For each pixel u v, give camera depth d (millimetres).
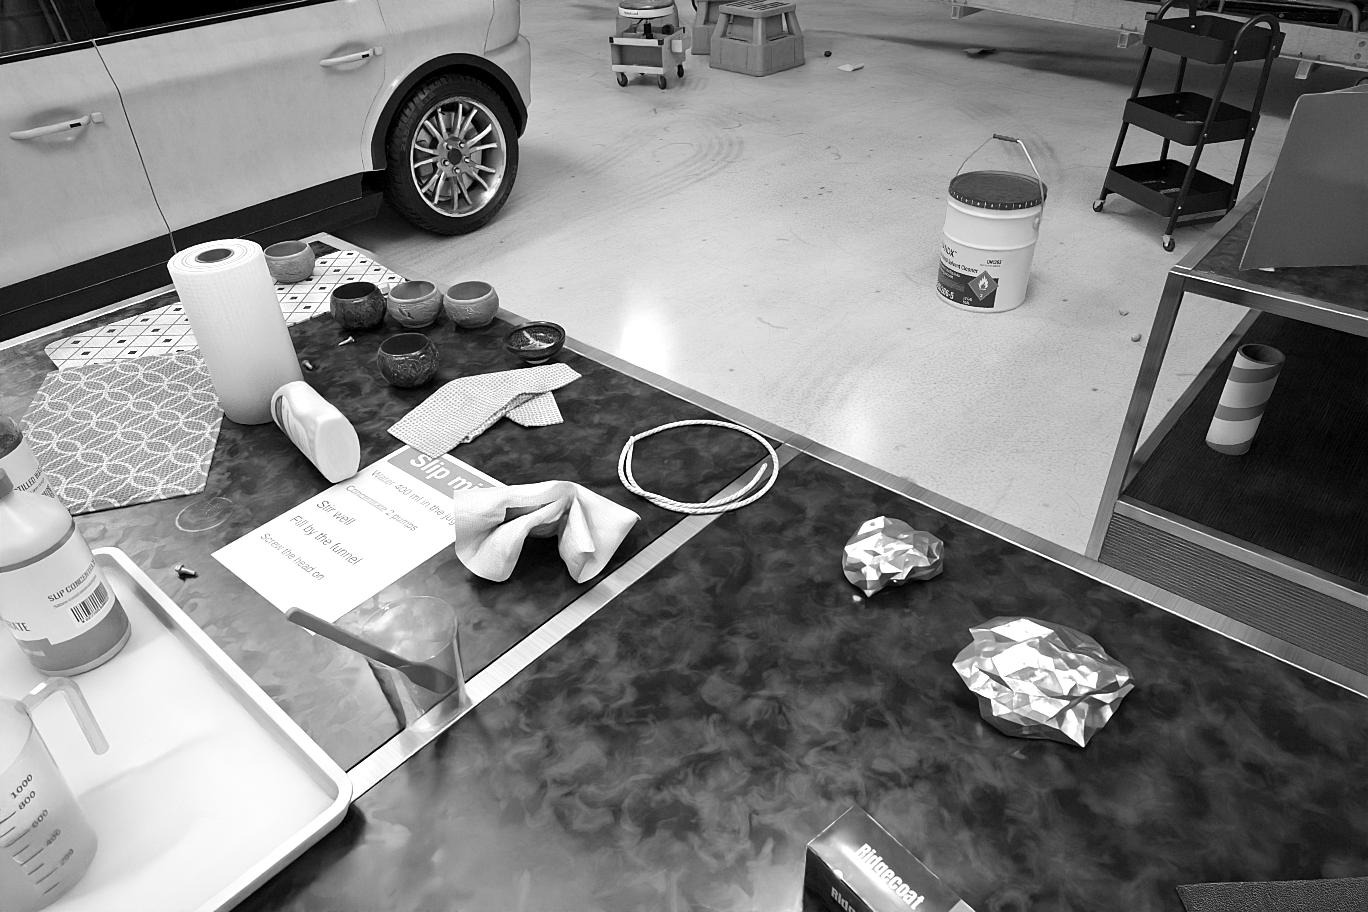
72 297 2953
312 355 1445
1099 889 711
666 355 3085
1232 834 745
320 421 1111
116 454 1230
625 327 3257
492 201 4033
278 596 1001
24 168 2698
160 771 818
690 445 1215
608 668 906
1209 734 824
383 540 1073
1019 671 824
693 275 3597
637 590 995
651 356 3082
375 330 1508
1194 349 3020
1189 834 746
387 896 722
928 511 1090
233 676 874
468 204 3982
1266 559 1737
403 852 752
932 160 4639
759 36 6011
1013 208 3041
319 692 891
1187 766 798
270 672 914
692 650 922
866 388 2879
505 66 3846
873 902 652
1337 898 695
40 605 856
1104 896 706
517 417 1266
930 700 863
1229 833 746
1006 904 703
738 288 3491
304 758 818
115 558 1019
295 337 1496
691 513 1097
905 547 965
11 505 829
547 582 1009
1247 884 706
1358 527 1801
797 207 4161
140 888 729
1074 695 813
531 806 784
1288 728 827
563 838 759
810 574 1007
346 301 1467
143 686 899
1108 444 2598
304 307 1576
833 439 2656
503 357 1423
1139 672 884
